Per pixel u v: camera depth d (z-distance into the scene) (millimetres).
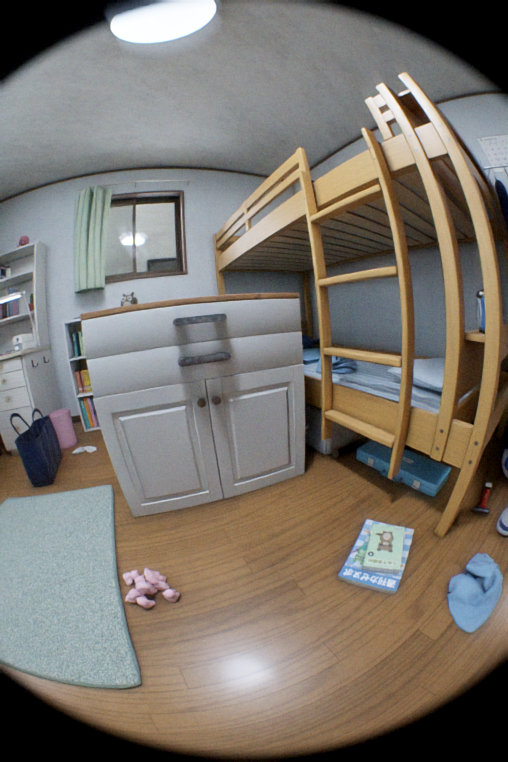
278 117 1112
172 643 309
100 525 715
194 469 848
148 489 798
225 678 215
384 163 459
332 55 345
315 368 1451
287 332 894
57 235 1456
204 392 810
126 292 1853
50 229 1406
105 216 1537
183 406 799
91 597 393
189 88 711
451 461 512
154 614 395
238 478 928
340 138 1312
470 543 413
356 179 605
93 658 184
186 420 806
